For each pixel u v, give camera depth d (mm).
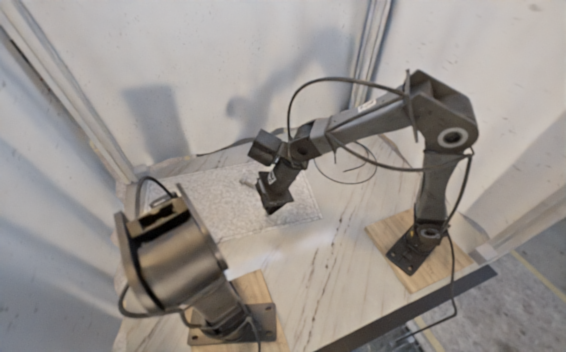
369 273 628
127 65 650
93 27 571
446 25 636
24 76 541
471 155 388
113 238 1586
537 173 543
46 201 469
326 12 751
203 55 703
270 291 606
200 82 749
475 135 358
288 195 636
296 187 809
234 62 750
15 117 454
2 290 333
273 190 612
